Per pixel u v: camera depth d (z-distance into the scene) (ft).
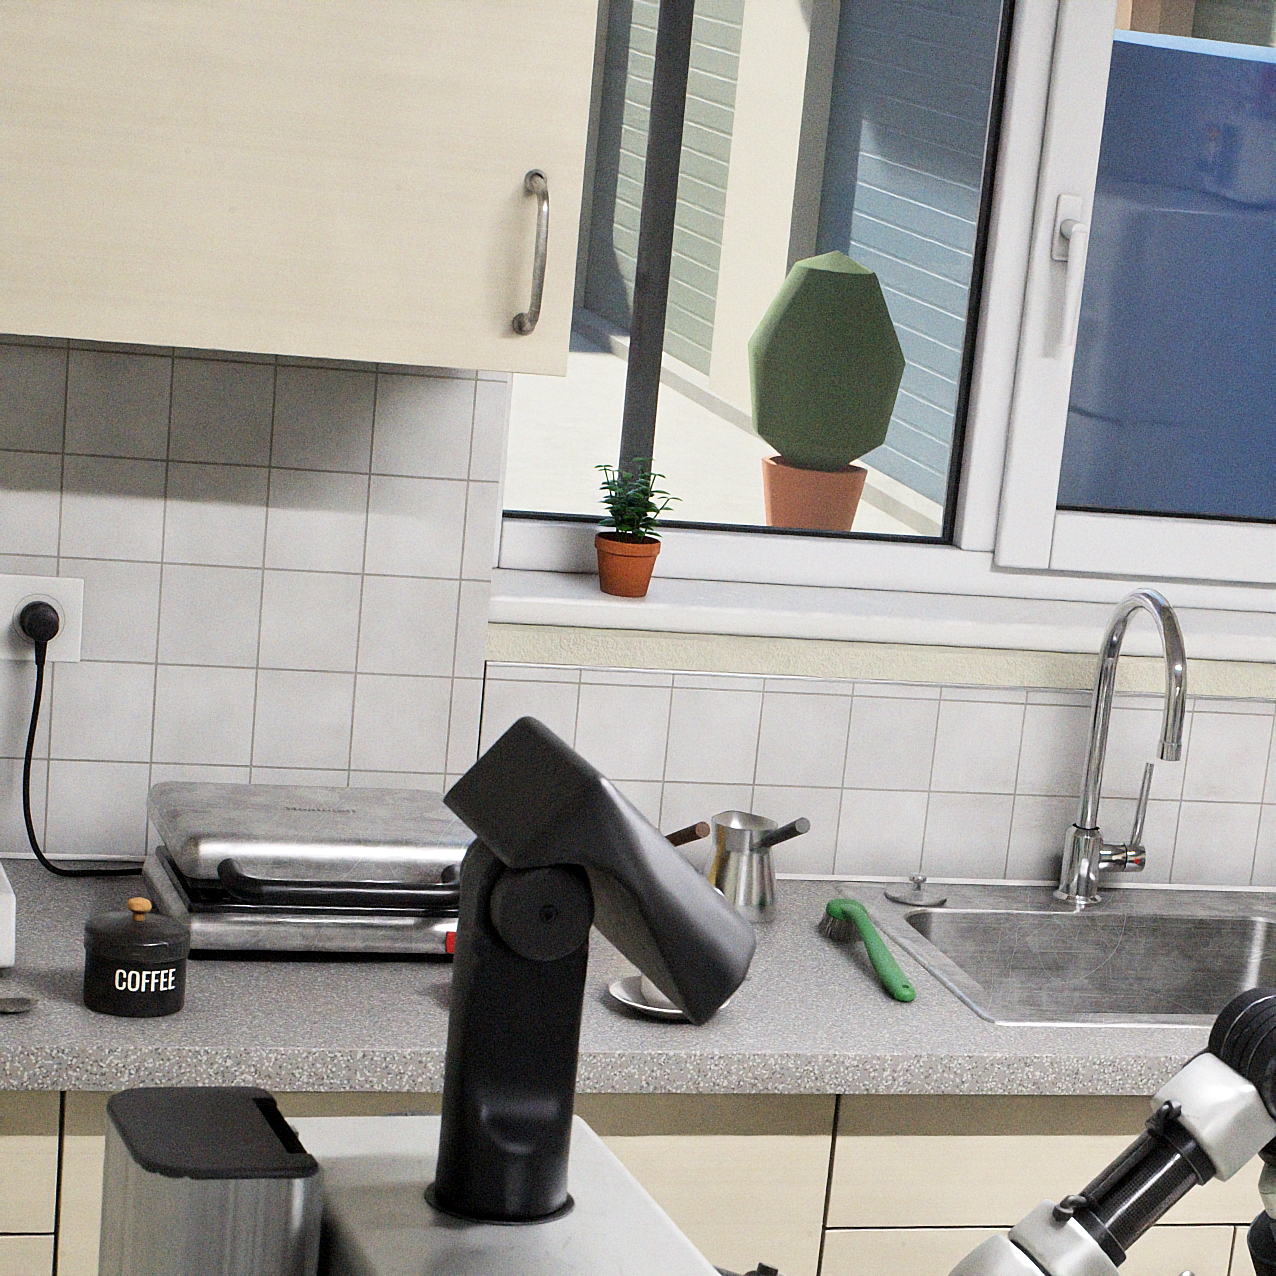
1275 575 14.367
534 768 6.515
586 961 6.603
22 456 12.066
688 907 6.400
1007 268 13.683
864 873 13.560
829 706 13.314
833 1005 12.021
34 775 12.394
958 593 14.008
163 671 12.439
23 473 12.083
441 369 12.458
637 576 13.132
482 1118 6.600
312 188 11.150
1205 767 13.917
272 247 11.161
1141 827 13.639
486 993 6.544
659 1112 11.534
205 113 10.976
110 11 10.797
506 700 12.887
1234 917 13.730
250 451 12.318
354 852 11.656
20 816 12.419
